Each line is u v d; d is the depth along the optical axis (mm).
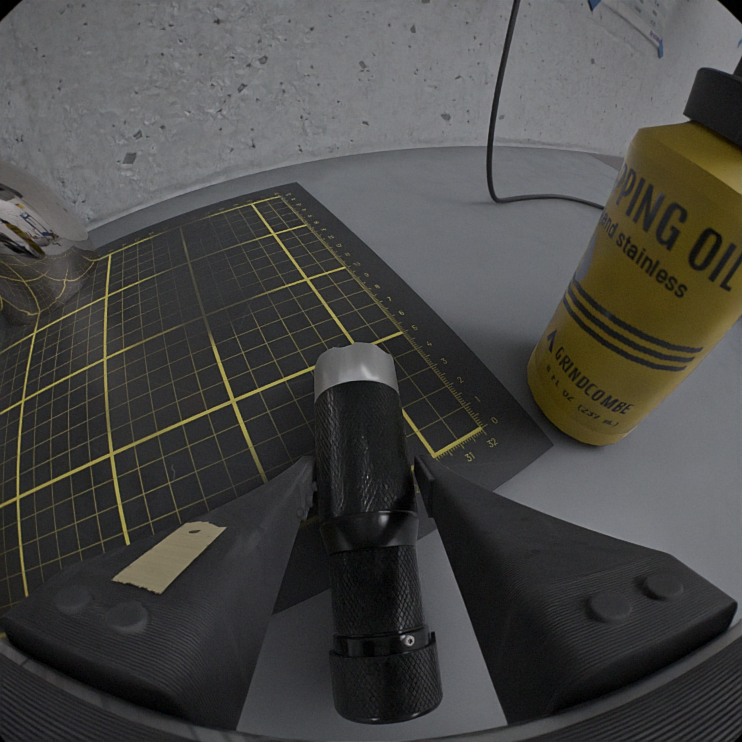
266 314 144
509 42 131
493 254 185
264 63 188
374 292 155
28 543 76
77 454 99
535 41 248
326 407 91
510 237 200
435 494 72
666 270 60
